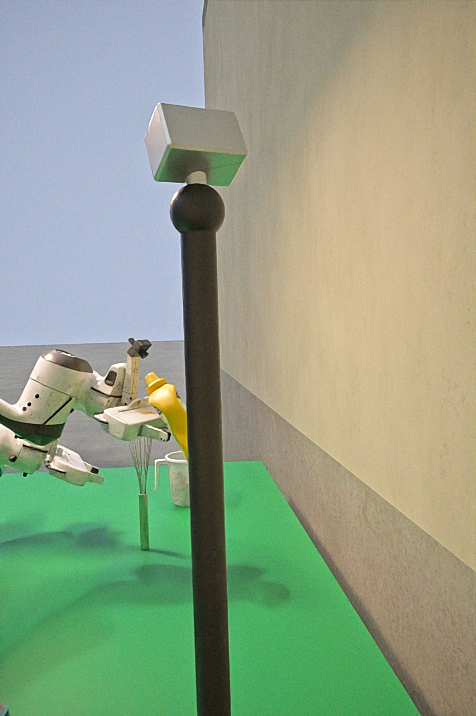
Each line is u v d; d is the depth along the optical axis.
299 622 1.032
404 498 1.185
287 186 2.131
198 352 0.315
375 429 1.333
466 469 0.937
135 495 1.808
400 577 1.220
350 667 0.896
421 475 1.102
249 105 2.899
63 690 0.861
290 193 2.088
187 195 0.308
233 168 0.319
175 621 1.048
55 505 1.733
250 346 3.152
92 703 0.830
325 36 1.604
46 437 1.200
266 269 2.604
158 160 0.306
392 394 1.227
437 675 1.066
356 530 1.494
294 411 2.151
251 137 2.875
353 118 1.404
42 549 1.399
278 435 2.469
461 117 0.913
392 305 1.210
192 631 1.012
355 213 1.414
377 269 1.286
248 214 3.056
